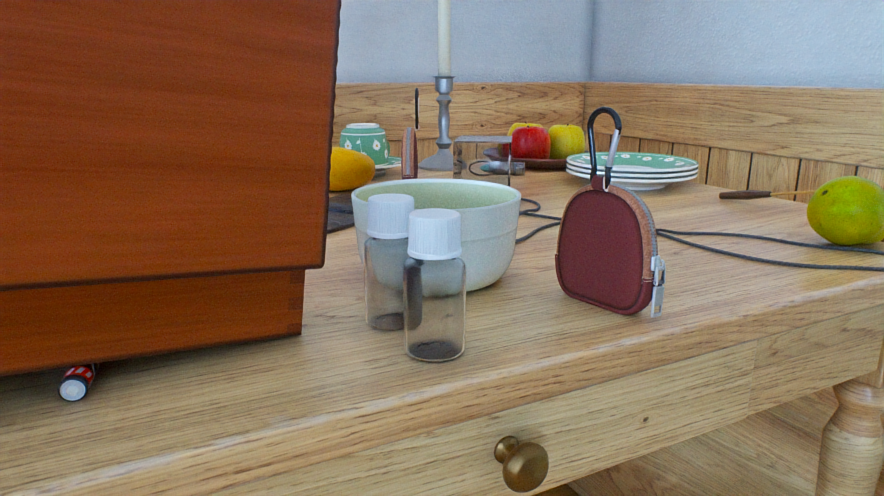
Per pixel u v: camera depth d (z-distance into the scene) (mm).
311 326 436
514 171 1059
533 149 1110
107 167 304
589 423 470
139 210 317
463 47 1673
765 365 582
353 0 1510
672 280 535
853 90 1169
